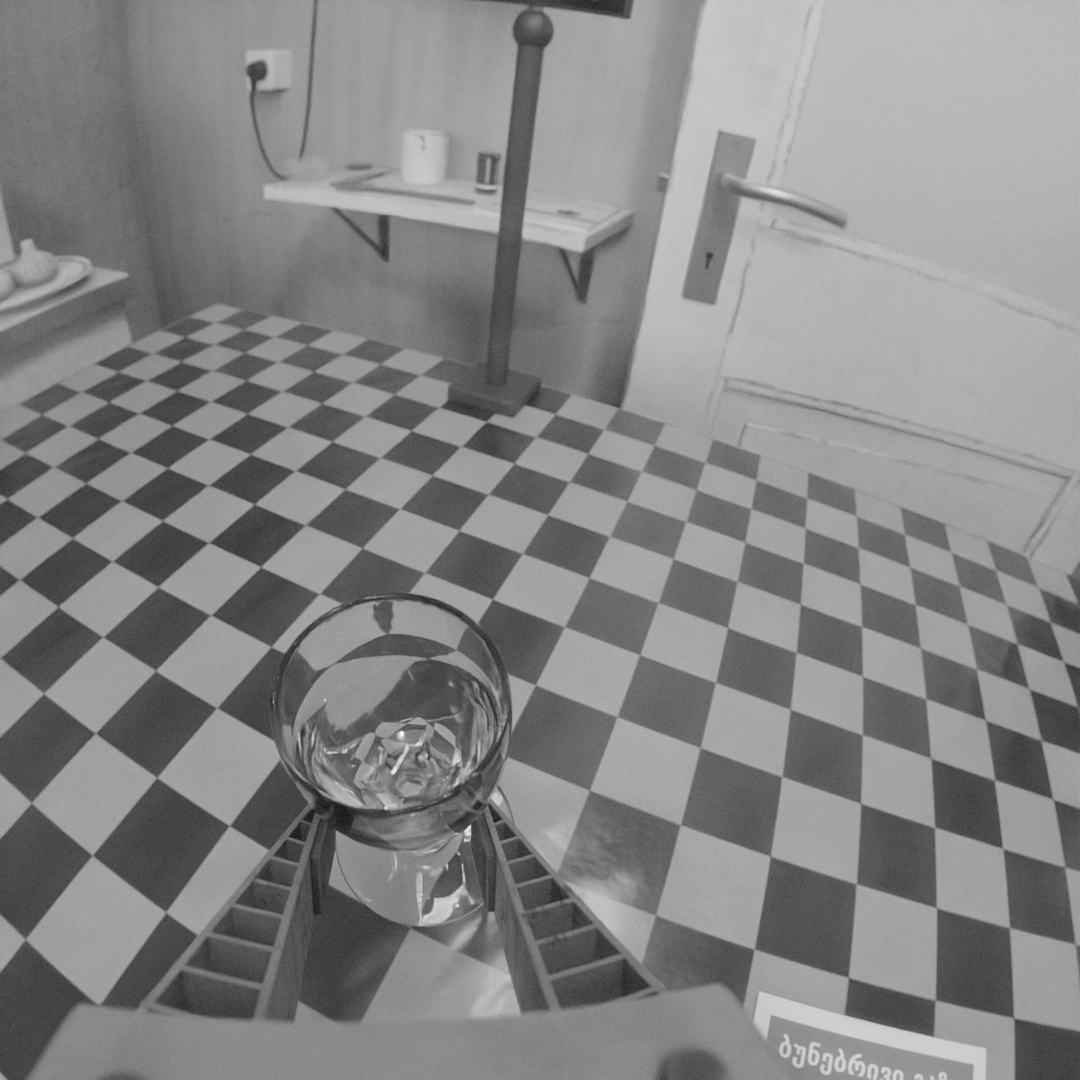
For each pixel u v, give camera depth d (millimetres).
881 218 598
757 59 504
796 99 525
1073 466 728
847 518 451
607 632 333
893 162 558
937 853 250
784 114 534
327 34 834
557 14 728
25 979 159
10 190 853
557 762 270
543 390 534
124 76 964
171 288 1267
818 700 314
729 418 776
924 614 379
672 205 609
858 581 395
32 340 564
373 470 414
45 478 363
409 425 463
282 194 784
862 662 339
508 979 198
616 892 228
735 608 360
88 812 213
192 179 1079
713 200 596
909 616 375
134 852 206
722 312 678
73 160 950
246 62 859
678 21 686
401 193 766
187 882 203
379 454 429
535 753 272
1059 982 200
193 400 457
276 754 251
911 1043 185
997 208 564
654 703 301
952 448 757
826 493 474
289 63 880
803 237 615
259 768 245
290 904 99
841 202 595
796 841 252
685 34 694
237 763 244
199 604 306
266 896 104
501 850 129
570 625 333
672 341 707
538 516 400
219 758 244
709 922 222
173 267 1230
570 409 514
